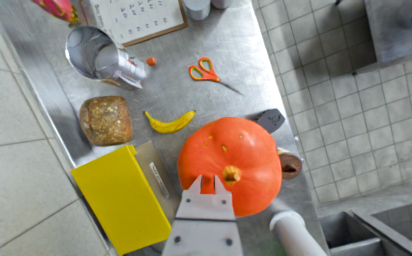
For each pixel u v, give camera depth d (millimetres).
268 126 400
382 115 1267
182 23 421
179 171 309
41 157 369
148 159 418
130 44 438
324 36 1200
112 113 408
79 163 438
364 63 1213
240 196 282
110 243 460
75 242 373
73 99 478
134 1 419
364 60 1210
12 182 306
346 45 1200
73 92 475
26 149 347
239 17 414
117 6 424
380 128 1284
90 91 471
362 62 1213
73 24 436
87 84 468
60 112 439
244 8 410
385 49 984
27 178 330
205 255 91
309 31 1200
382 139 1297
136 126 480
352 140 1313
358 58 1210
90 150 490
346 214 1220
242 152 272
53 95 437
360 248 983
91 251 401
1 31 375
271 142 298
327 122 1302
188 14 420
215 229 126
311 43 1213
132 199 350
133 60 385
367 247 979
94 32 327
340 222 1255
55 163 394
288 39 1218
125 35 435
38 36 454
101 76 396
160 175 444
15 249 279
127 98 468
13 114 347
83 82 468
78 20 434
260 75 435
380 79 1225
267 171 287
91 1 422
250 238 520
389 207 1099
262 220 506
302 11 1181
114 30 434
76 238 378
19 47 395
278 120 396
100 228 447
